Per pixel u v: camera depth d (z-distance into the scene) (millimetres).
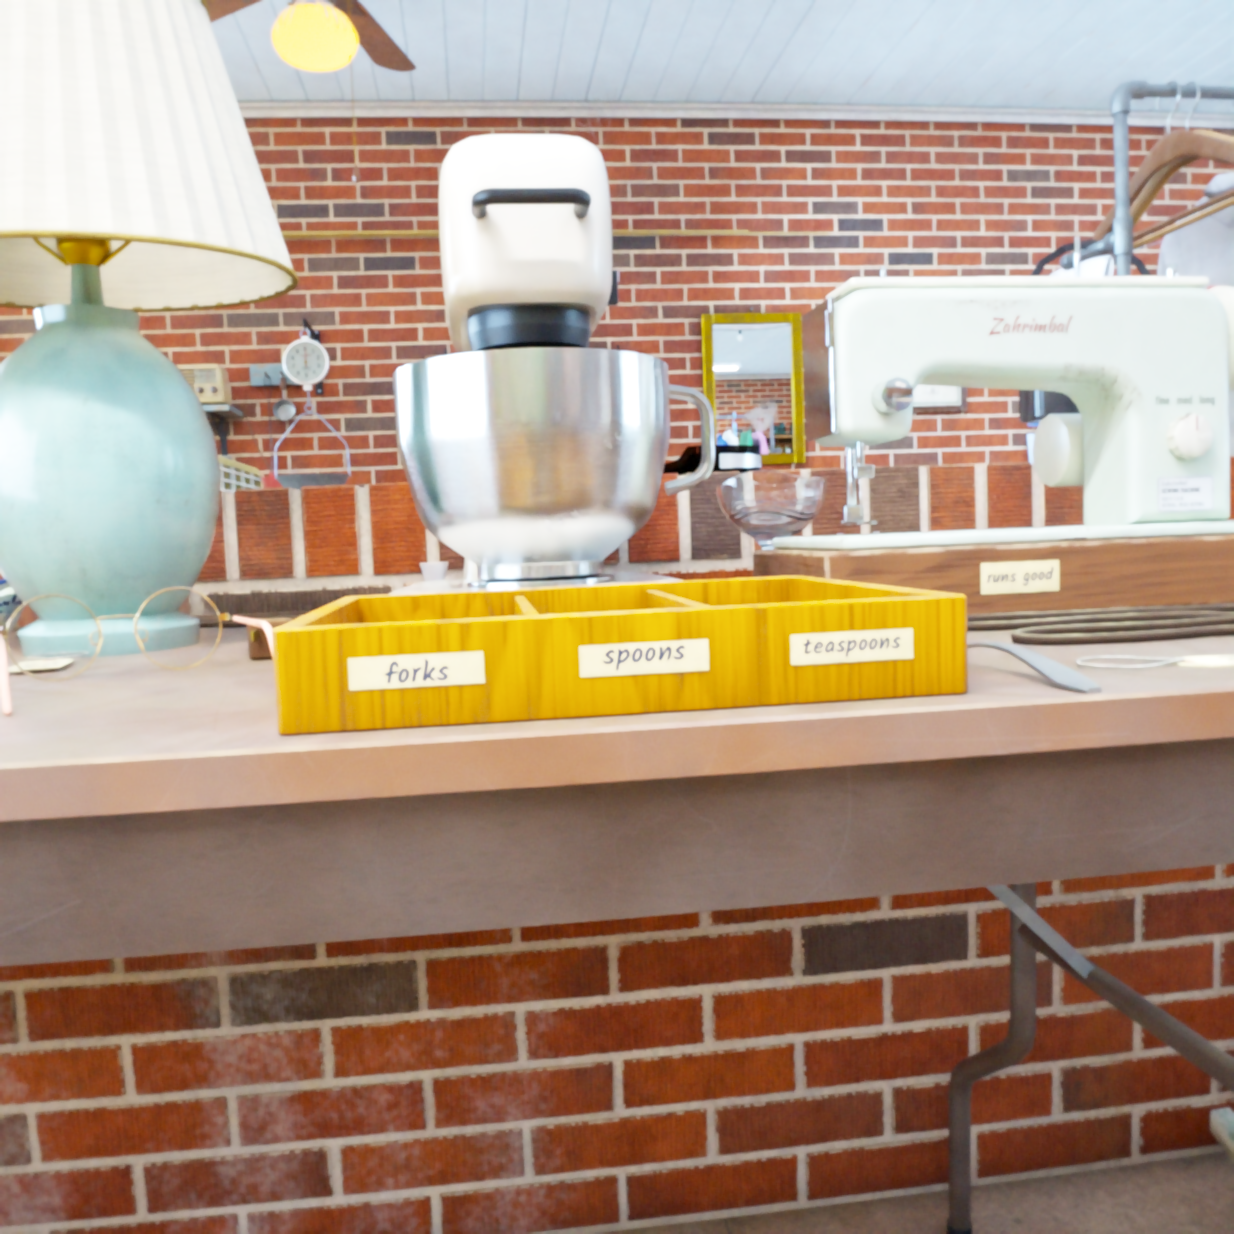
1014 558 753
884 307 790
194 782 363
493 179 693
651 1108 1215
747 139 4291
